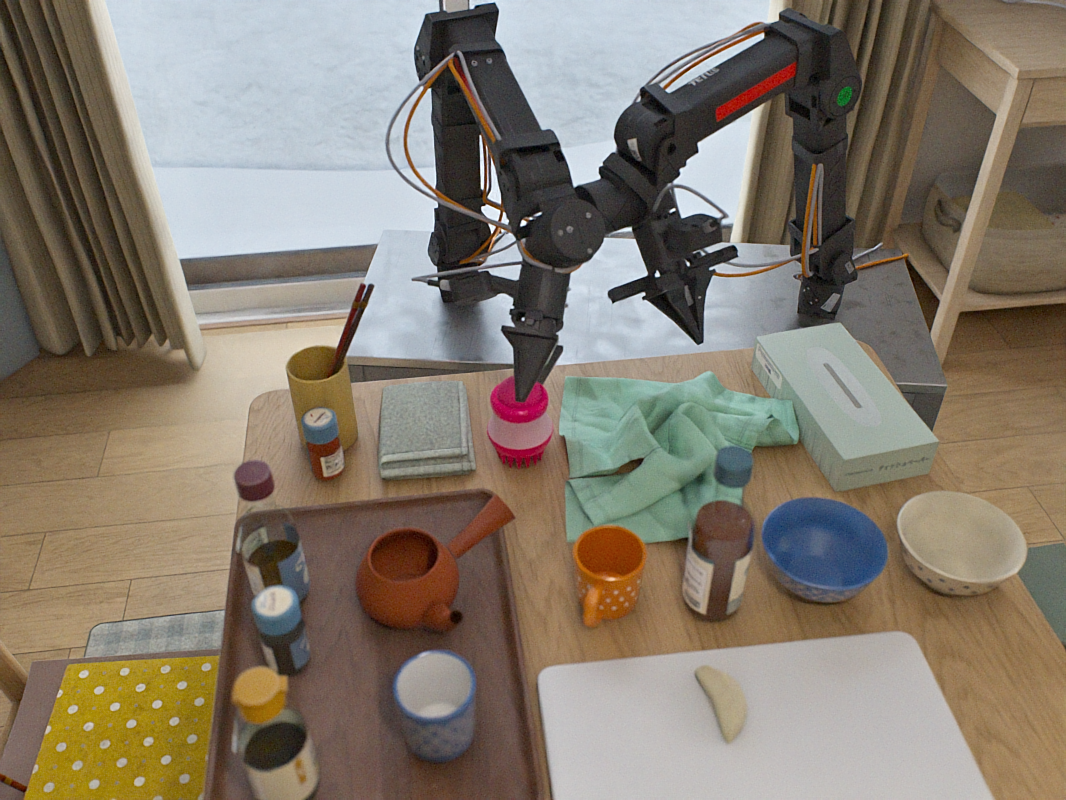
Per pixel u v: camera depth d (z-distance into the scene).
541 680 0.934
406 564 1.033
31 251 2.314
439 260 1.465
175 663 1.279
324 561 1.054
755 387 1.271
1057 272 2.308
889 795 0.846
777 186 2.389
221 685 0.925
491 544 1.068
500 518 1.009
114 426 2.310
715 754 0.876
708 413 1.174
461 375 1.296
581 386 1.260
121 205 2.235
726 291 1.536
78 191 2.236
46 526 2.079
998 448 2.223
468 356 1.422
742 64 1.149
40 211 2.219
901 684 0.927
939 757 0.871
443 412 1.209
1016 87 1.984
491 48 1.180
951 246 2.403
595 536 1.008
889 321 1.473
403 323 1.483
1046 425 2.278
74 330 2.494
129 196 2.222
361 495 1.136
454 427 1.188
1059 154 2.588
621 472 1.159
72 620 1.897
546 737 0.890
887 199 2.565
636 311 1.499
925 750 0.876
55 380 2.439
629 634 0.989
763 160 2.367
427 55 1.237
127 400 2.379
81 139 2.165
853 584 1.005
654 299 1.206
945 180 2.494
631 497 1.101
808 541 1.049
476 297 1.141
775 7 2.116
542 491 1.137
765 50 1.157
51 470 2.203
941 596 1.020
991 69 2.089
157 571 1.985
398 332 1.466
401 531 0.994
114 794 1.145
